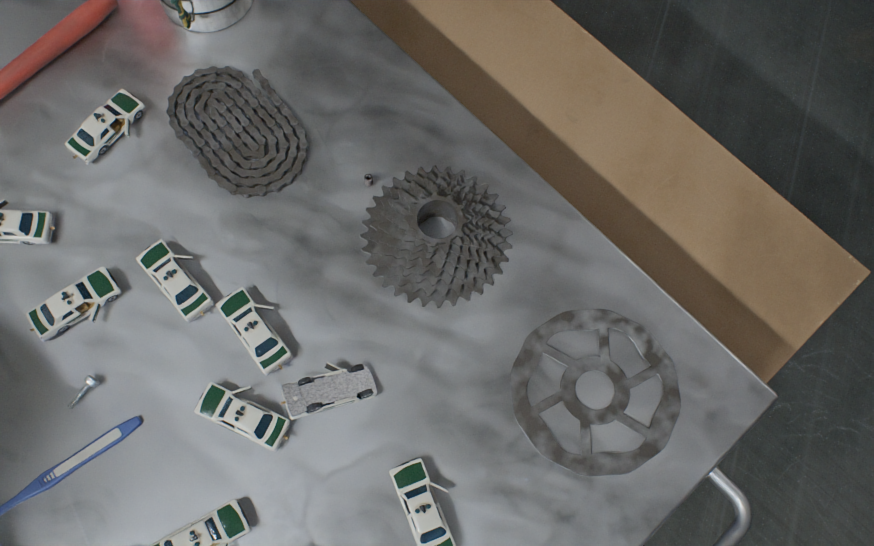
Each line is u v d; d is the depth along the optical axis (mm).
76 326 691
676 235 849
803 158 1704
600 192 865
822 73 1770
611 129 889
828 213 1664
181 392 673
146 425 665
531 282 705
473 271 696
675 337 690
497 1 942
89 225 721
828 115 1737
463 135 751
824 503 1481
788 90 1756
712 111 1739
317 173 738
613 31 1802
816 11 1821
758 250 844
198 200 729
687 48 1789
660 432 662
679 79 1764
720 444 662
